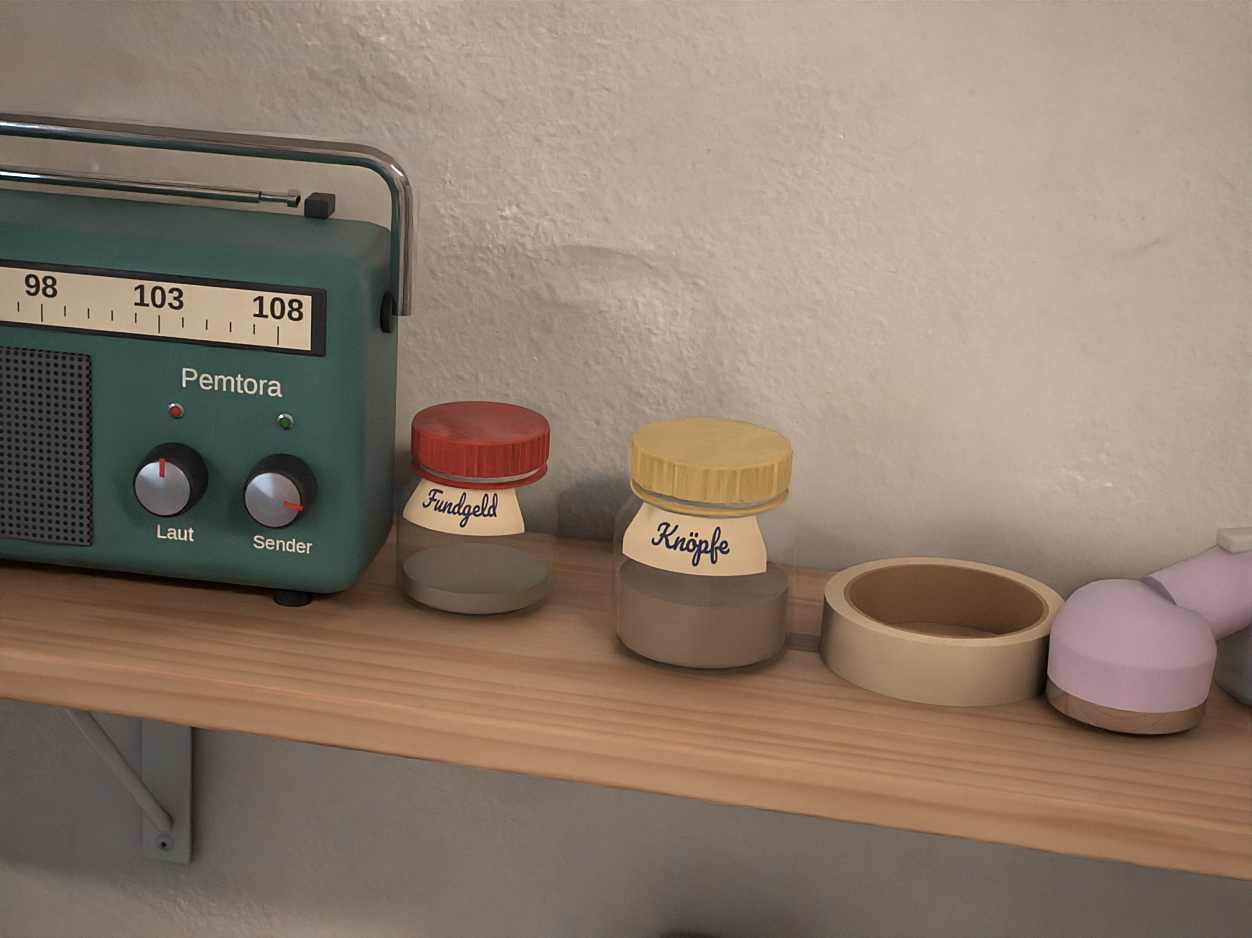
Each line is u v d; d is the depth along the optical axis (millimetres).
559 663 1169
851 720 1130
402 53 1269
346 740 1131
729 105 1243
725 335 1274
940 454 1266
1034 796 1074
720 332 1275
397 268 1186
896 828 1090
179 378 1179
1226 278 1215
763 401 1278
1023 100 1212
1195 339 1225
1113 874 1306
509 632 1197
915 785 1083
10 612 1190
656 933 1370
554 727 1111
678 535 1147
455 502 1192
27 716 1410
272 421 1179
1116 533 1258
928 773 1088
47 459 1197
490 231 1284
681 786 1104
